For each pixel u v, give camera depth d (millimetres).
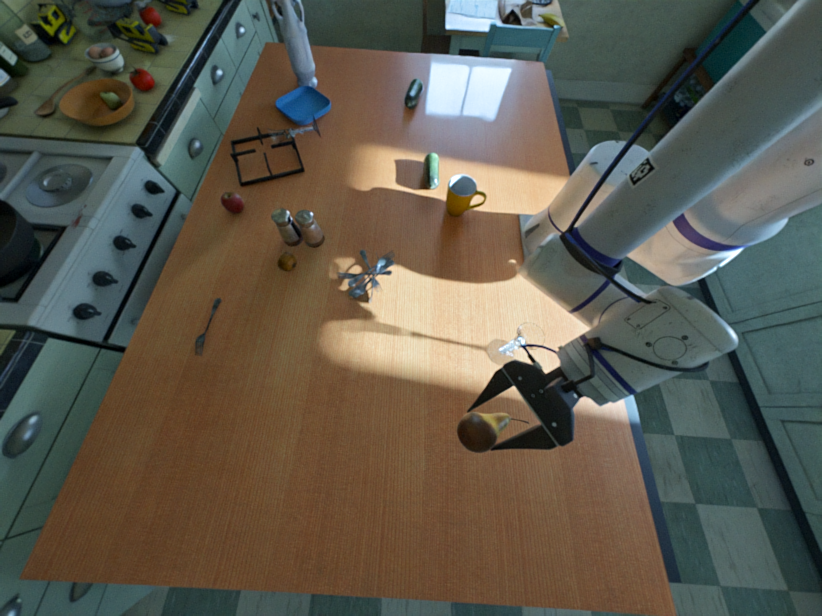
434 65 1201
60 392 718
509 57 2151
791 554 1251
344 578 533
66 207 774
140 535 549
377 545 554
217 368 677
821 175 354
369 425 639
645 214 353
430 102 1102
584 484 607
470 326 741
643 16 1972
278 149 974
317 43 2219
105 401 641
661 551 569
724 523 1286
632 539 572
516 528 572
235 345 701
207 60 1105
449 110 1087
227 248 810
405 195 911
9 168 821
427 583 534
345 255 814
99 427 620
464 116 1076
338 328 727
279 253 810
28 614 687
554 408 414
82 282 747
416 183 933
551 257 461
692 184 315
